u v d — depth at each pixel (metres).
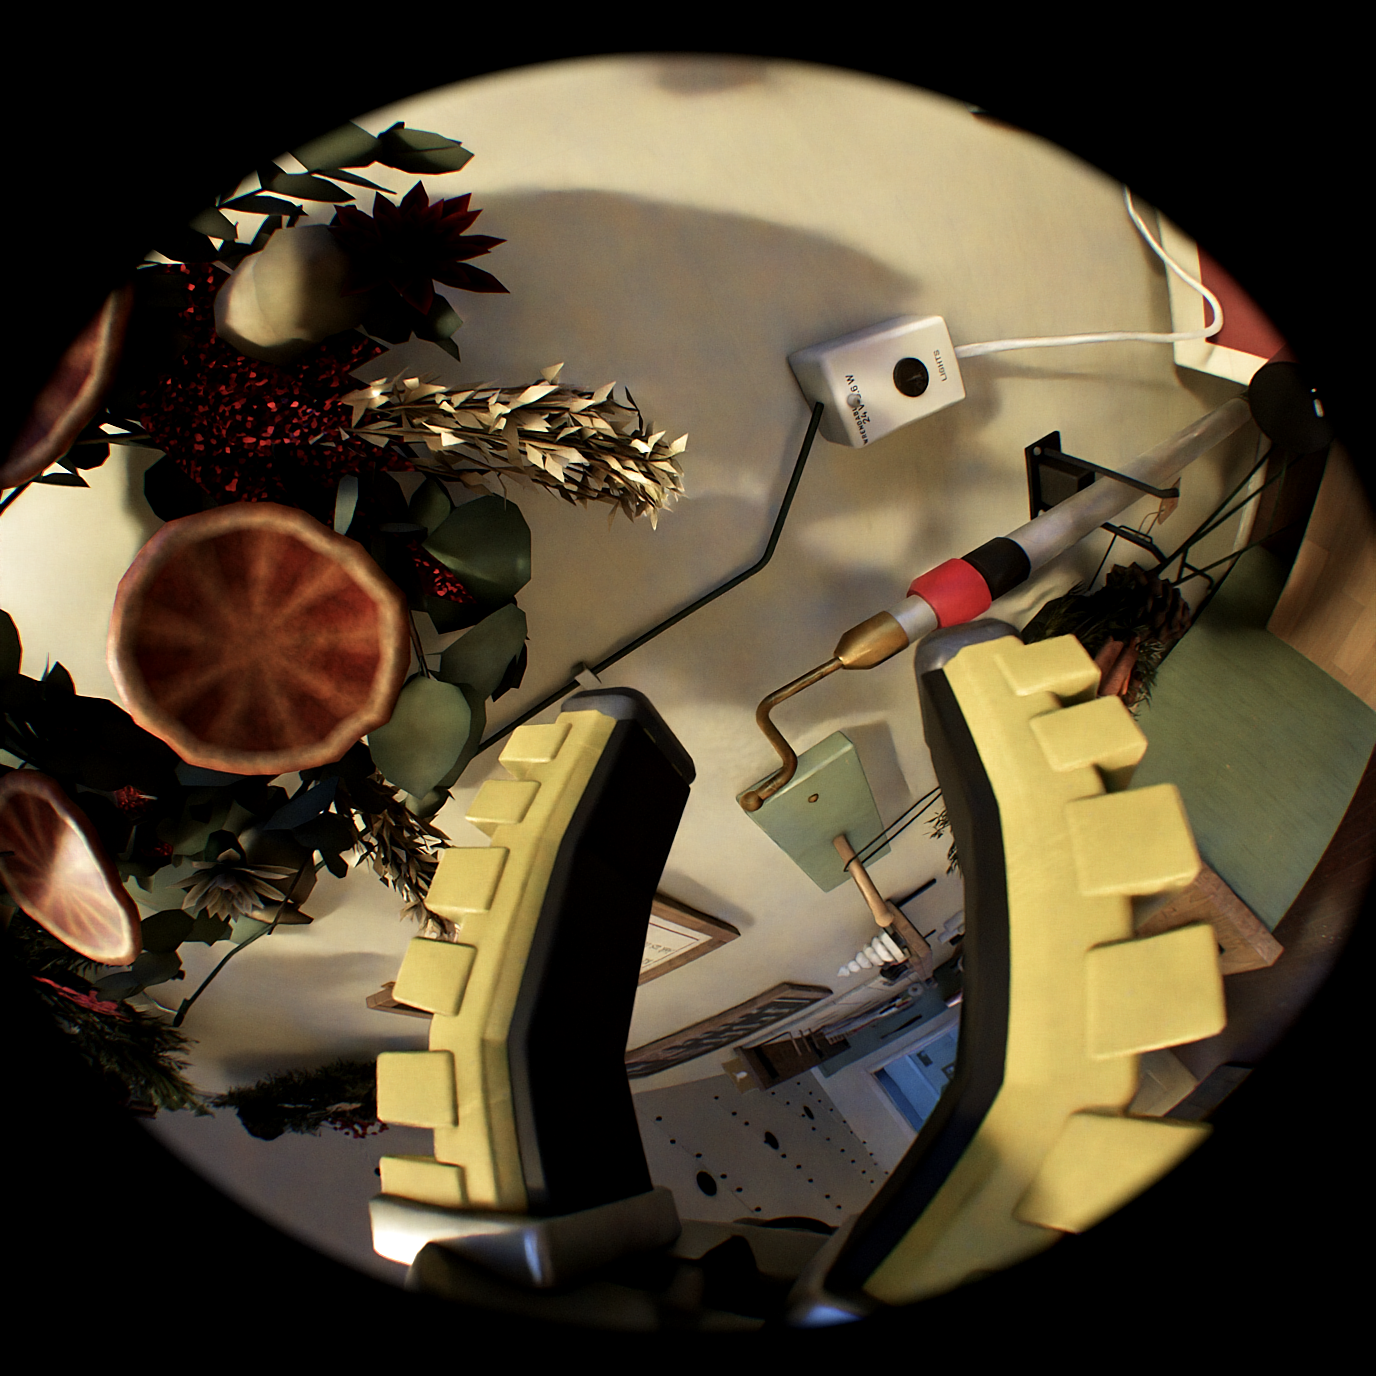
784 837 0.350
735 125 0.081
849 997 1.327
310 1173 0.440
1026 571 0.213
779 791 0.310
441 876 0.057
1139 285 0.165
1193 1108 1.032
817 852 0.392
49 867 0.054
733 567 0.215
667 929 0.413
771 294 0.139
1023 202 0.117
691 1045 0.919
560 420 0.090
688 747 0.276
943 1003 2.426
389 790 0.141
